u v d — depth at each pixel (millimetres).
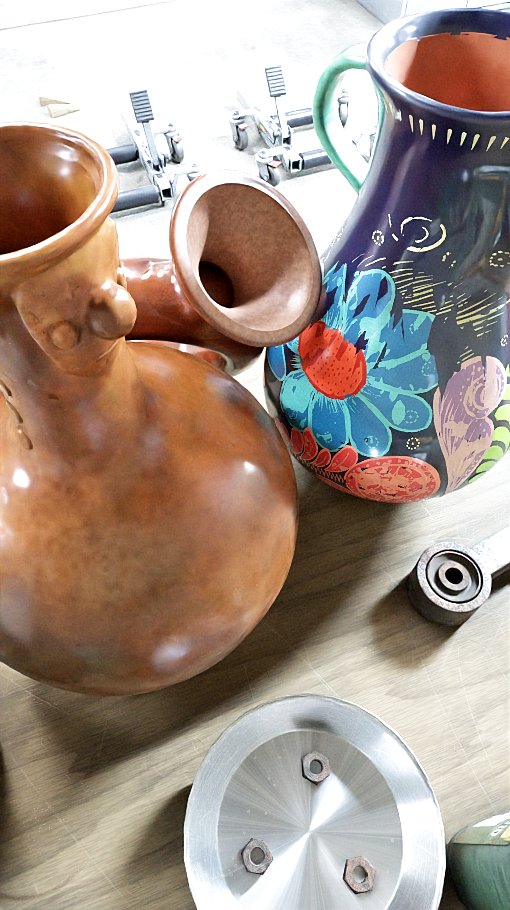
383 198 303
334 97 334
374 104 2646
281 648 436
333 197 738
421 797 354
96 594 283
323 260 373
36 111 2634
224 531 302
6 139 217
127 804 382
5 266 175
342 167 347
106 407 262
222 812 369
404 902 336
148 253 681
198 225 334
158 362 340
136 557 284
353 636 440
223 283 387
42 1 3294
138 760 396
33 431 266
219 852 357
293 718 388
